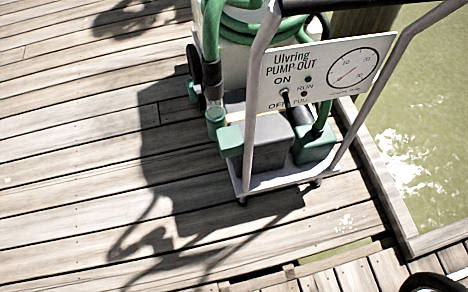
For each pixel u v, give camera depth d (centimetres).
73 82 156.6
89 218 119.6
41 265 109.7
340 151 95.3
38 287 105.4
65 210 121.3
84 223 118.5
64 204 123.3
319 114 89.6
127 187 126.3
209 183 126.8
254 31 81.0
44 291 104.8
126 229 117.4
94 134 139.6
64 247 113.5
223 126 81.0
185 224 118.3
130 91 152.2
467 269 103.1
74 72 160.4
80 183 127.4
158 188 126.0
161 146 135.9
